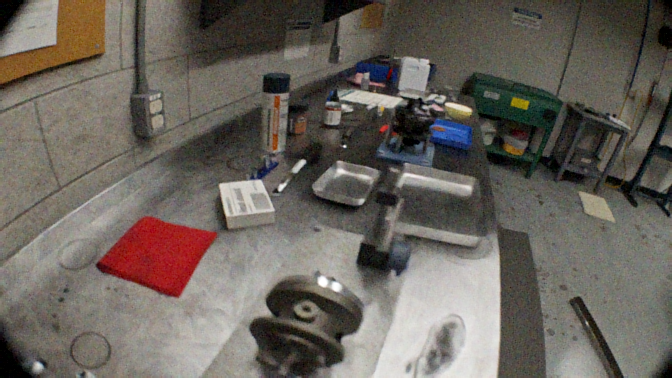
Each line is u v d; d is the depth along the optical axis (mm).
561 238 2095
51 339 285
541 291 1612
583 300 1533
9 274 331
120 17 447
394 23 2867
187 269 465
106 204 560
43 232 411
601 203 2628
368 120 1188
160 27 559
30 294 337
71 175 480
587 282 1675
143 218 547
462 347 395
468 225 661
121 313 369
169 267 461
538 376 1091
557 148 3123
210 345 359
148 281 427
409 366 364
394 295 467
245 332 378
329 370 342
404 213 678
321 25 1351
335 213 659
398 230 615
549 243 2032
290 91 1284
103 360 291
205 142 847
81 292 379
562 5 2328
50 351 267
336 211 665
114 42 466
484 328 426
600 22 2268
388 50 2994
